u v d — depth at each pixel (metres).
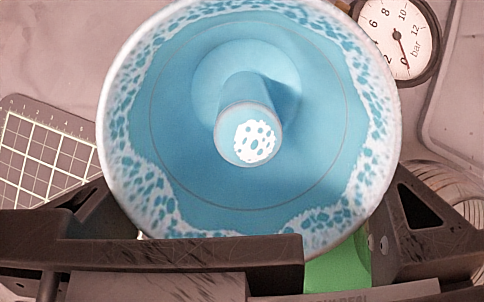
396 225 0.100
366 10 0.223
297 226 0.128
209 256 0.074
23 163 0.242
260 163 0.118
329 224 0.121
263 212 0.137
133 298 0.072
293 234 0.075
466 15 0.244
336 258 0.264
